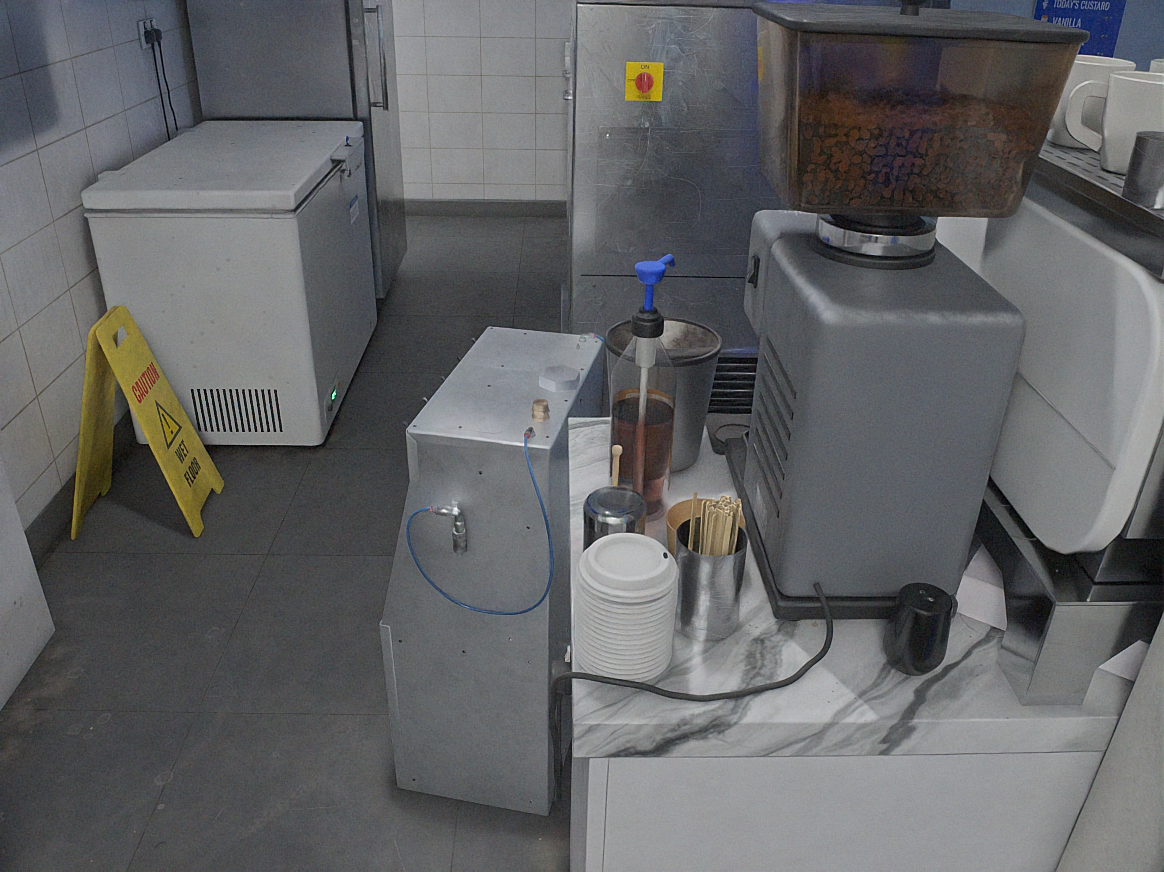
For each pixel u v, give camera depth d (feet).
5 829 5.869
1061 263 2.803
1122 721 2.814
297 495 9.433
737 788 2.949
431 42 16.859
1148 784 2.675
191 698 6.947
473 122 17.550
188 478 8.820
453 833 5.977
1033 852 3.143
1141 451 2.483
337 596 8.050
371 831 5.971
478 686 5.683
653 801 2.969
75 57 8.924
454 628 5.503
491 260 16.017
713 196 6.689
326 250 10.059
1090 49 17.069
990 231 3.276
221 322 9.290
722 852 3.096
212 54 11.485
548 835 5.981
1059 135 3.313
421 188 18.118
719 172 6.608
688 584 3.043
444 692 5.766
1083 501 2.677
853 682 2.970
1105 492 2.567
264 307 9.226
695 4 6.081
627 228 6.788
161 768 6.359
